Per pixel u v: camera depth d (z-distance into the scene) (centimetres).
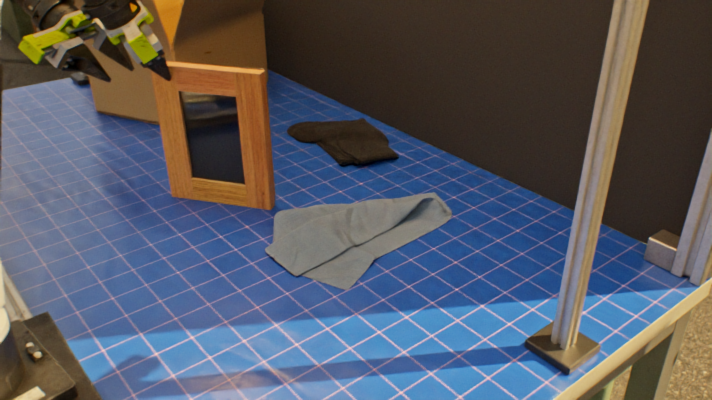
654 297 82.7
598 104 59.4
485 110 109.1
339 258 89.6
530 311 80.1
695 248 84.3
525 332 76.8
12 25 430.9
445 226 97.3
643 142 88.6
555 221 98.7
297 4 142.4
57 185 108.1
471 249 92.0
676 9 79.7
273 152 119.6
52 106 138.8
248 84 91.6
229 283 84.8
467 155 115.9
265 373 70.8
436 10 110.7
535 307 80.8
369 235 94.4
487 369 71.5
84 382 66.0
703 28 78.0
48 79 374.2
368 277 86.1
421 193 106.2
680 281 85.7
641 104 87.1
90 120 132.3
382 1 120.6
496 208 102.1
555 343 73.3
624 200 93.8
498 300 82.0
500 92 105.4
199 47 126.7
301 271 86.5
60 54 92.7
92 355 73.2
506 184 109.0
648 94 85.9
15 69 389.1
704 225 82.3
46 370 65.4
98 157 117.4
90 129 128.3
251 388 68.9
